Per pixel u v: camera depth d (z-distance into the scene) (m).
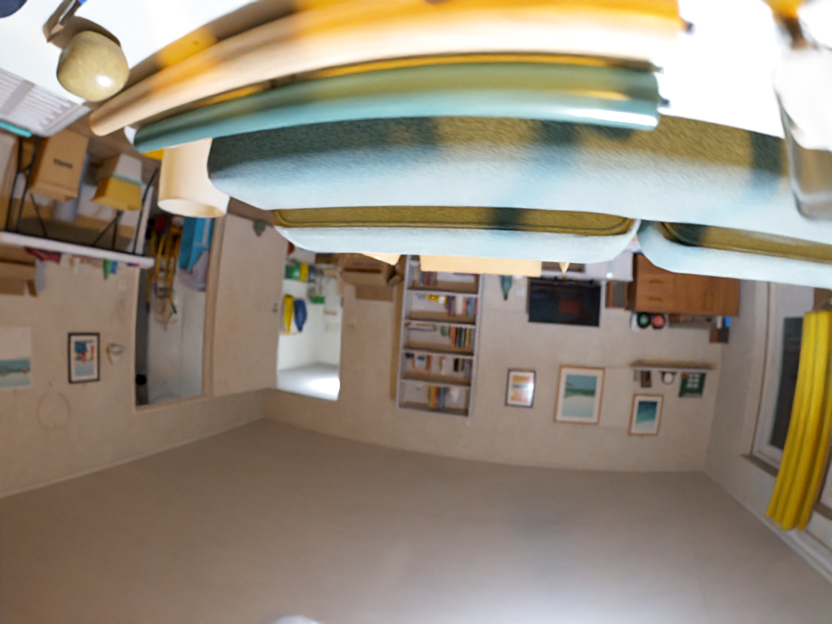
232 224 3.667
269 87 0.220
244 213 3.620
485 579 1.809
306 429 4.267
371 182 0.355
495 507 2.759
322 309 9.766
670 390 3.441
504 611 1.518
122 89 0.190
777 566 1.390
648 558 1.875
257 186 0.376
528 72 0.174
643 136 0.264
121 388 2.405
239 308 3.849
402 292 4.155
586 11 0.111
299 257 7.192
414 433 4.025
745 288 2.923
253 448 3.389
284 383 6.606
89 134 1.492
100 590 0.981
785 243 0.330
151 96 0.175
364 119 0.320
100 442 2.127
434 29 0.131
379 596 1.595
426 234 0.437
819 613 0.838
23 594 0.646
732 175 0.253
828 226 0.259
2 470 1.201
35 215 1.563
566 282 3.543
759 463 2.361
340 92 0.199
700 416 3.332
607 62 0.172
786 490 1.615
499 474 3.457
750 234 0.341
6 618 0.459
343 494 2.770
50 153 1.284
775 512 1.641
